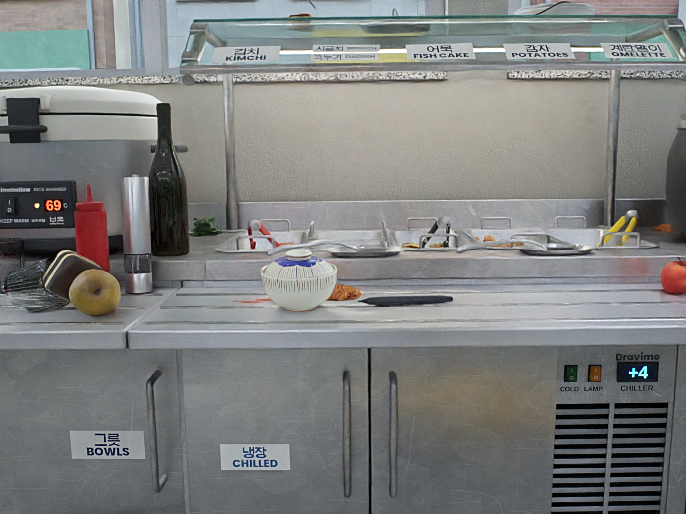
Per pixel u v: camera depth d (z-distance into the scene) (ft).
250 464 4.443
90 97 4.350
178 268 4.381
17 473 4.761
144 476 4.752
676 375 4.494
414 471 4.439
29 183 4.283
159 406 4.670
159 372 4.598
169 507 4.787
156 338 3.336
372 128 5.968
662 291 4.081
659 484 4.744
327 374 4.343
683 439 4.561
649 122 5.932
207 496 4.483
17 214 4.304
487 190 6.041
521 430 4.388
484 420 4.380
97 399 4.668
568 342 3.316
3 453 4.739
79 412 4.684
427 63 4.272
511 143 5.974
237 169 6.036
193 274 4.386
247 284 4.430
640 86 5.885
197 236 5.588
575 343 3.317
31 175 4.306
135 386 4.650
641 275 4.356
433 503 4.473
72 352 4.618
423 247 4.977
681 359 4.475
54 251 4.419
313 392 4.363
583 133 5.954
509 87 5.900
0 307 3.691
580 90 5.897
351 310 3.695
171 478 4.752
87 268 3.757
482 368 4.326
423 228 5.986
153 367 4.627
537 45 4.406
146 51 6.054
